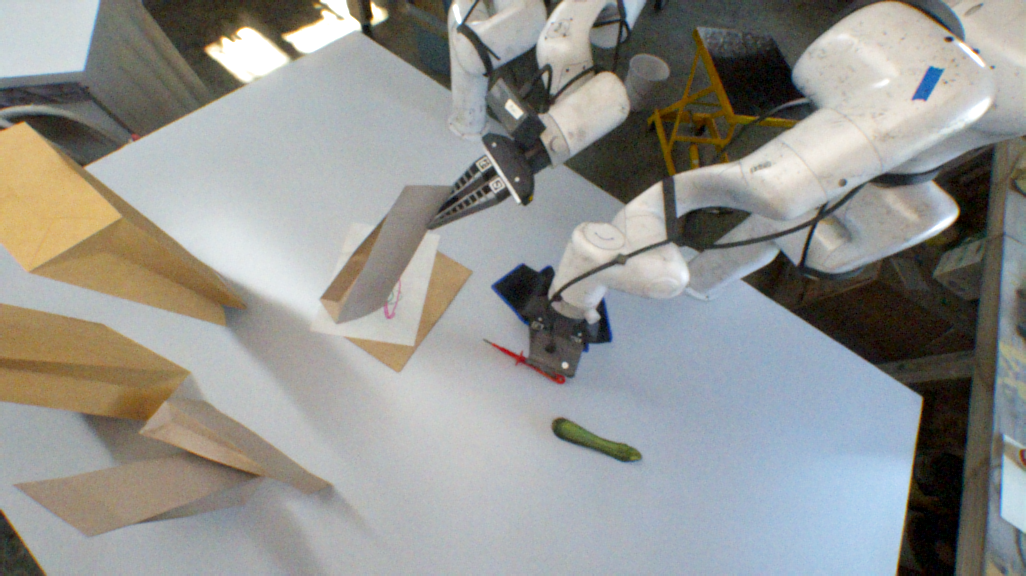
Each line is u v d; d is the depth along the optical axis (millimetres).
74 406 476
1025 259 896
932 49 264
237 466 498
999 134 320
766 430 692
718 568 585
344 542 548
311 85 978
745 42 1798
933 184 428
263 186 818
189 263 508
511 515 587
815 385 744
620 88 432
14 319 482
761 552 601
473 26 651
